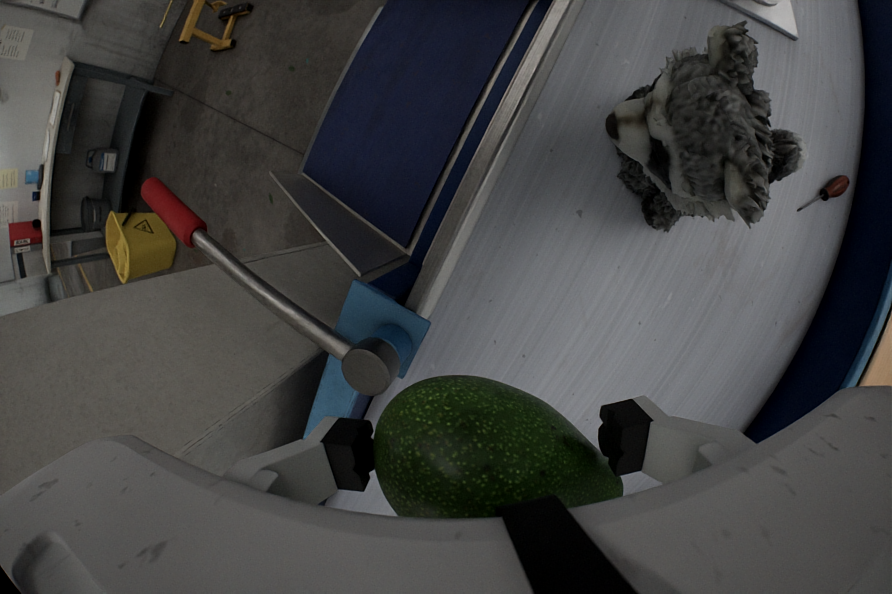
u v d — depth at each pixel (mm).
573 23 280
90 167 1230
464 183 229
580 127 314
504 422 71
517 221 335
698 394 317
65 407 95
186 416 196
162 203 212
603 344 333
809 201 265
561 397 347
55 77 679
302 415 435
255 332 365
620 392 335
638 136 177
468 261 348
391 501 64
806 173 262
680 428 59
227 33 1404
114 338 196
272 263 555
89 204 1260
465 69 352
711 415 316
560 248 331
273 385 306
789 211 274
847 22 190
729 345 305
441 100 364
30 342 93
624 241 319
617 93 303
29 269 2027
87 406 117
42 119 730
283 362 347
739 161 119
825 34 215
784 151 226
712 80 123
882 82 160
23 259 1965
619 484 75
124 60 1256
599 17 294
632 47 293
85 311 184
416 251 365
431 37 384
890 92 145
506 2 332
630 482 343
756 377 300
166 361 230
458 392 78
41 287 2847
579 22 299
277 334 389
